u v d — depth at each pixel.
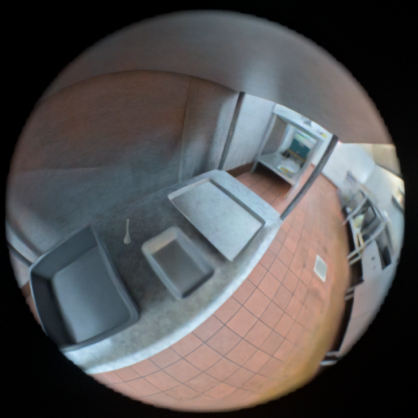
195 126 0.585
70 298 0.194
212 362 0.303
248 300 0.584
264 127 1.081
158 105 0.372
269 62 0.088
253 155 1.368
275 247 0.865
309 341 0.307
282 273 0.722
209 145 0.770
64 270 0.251
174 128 0.514
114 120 0.294
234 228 0.600
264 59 0.084
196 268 0.399
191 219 0.589
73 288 0.230
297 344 0.323
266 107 0.837
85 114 0.188
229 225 0.607
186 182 0.764
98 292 0.275
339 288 0.596
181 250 0.432
